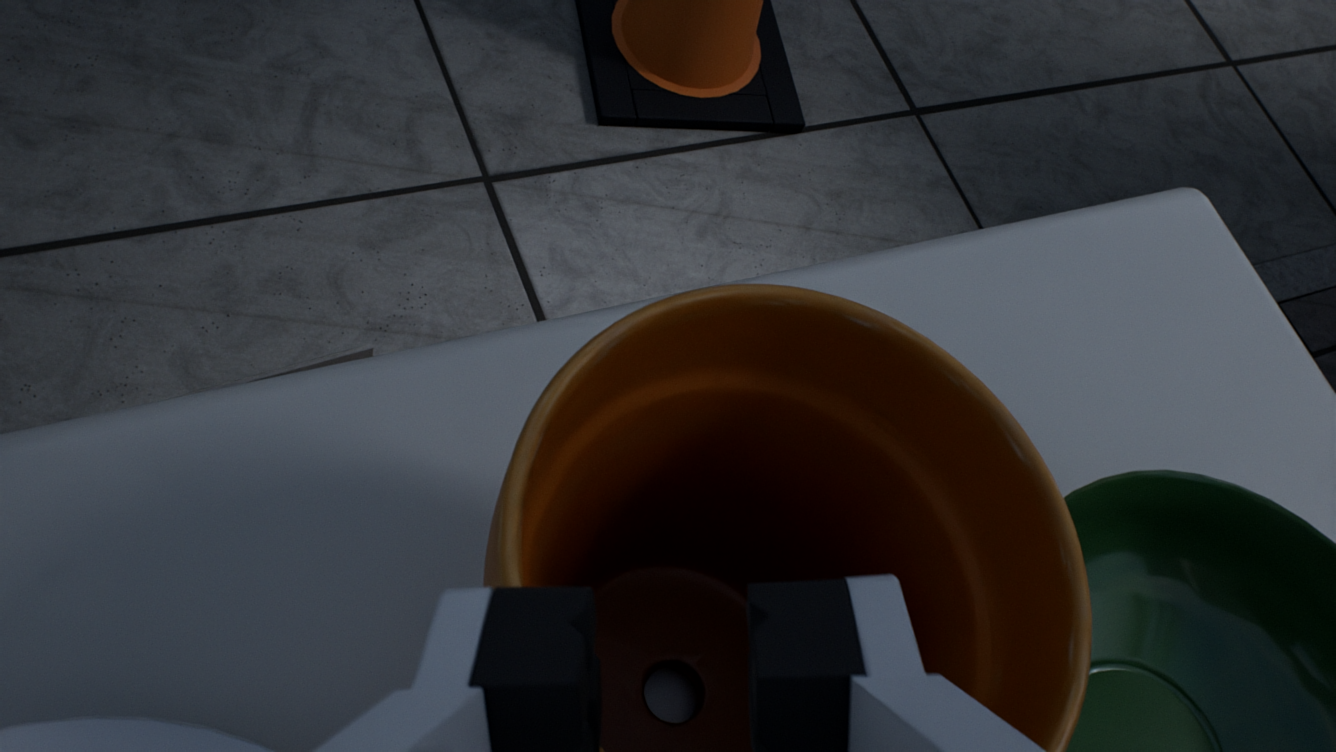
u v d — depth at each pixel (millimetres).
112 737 308
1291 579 417
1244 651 426
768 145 1517
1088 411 480
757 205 1466
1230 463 487
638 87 1478
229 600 358
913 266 492
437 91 1416
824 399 330
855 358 317
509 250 1341
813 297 304
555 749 106
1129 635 423
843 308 305
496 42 1477
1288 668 422
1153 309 517
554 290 1330
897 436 328
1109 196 1641
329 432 391
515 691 103
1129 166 1681
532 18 1512
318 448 387
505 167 1391
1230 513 410
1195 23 1884
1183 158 1720
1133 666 422
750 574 385
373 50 1420
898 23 1695
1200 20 1893
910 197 1540
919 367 310
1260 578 423
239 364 1190
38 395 1123
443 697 101
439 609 113
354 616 365
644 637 373
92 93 1292
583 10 1515
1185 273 533
